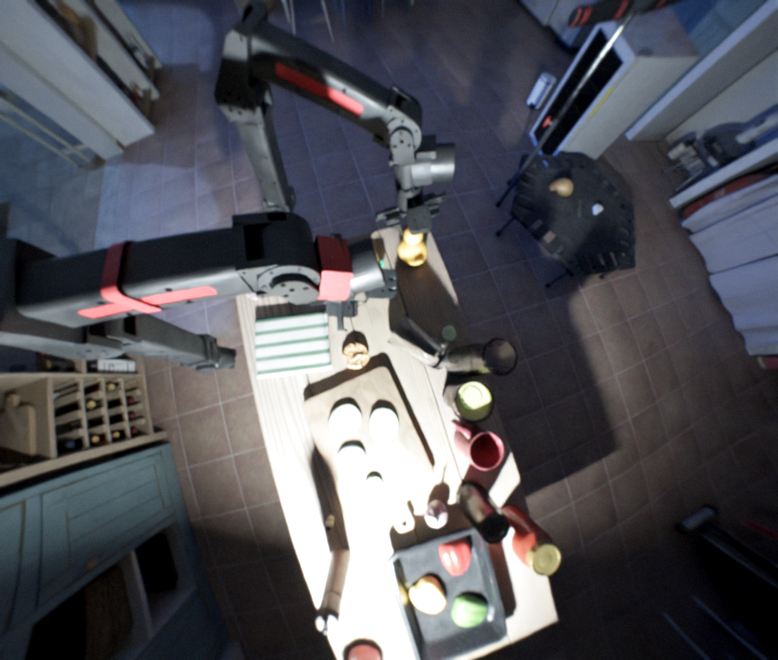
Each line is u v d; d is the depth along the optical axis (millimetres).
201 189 1610
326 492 496
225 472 1264
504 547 481
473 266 1537
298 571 1174
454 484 506
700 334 1508
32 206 1580
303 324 548
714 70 1338
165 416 1308
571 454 1330
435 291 588
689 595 1158
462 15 2217
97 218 1560
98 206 1583
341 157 1680
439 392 543
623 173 1777
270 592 1142
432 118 1788
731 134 1385
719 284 1521
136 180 1631
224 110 251
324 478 501
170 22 2112
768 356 1430
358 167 1664
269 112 293
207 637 958
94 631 678
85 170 1660
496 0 2342
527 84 1957
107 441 952
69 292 129
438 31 2107
